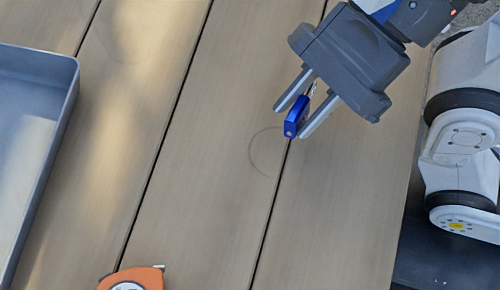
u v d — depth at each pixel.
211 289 0.577
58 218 0.611
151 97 0.659
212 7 0.702
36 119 0.650
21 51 0.635
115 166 0.630
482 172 1.079
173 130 0.643
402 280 1.255
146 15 0.701
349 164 0.619
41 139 0.641
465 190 1.133
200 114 0.648
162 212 0.608
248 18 0.693
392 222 0.594
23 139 0.642
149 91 0.662
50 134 0.643
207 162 0.627
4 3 0.717
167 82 0.665
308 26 0.547
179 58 0.676
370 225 0.594
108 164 0.631
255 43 0.680
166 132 0.656
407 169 0.615
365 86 0.514
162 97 0.658
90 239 0.601
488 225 1.137
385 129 0.633
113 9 0.706
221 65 0.671
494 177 1.148
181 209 0.609
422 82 0.652
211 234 0.597
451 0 0.461
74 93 0.631
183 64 0.673
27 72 0.666
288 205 0.605
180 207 0.609
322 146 0.628
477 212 1.129
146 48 0.683
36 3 0.715
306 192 0.610
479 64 0.825
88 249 0.597
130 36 0.691
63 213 0.612
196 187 0.617
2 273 0.540
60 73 0.651
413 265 1.266
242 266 0.584
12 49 0.636
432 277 1.254
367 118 0.529
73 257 0.595
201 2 0.705
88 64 0.679
